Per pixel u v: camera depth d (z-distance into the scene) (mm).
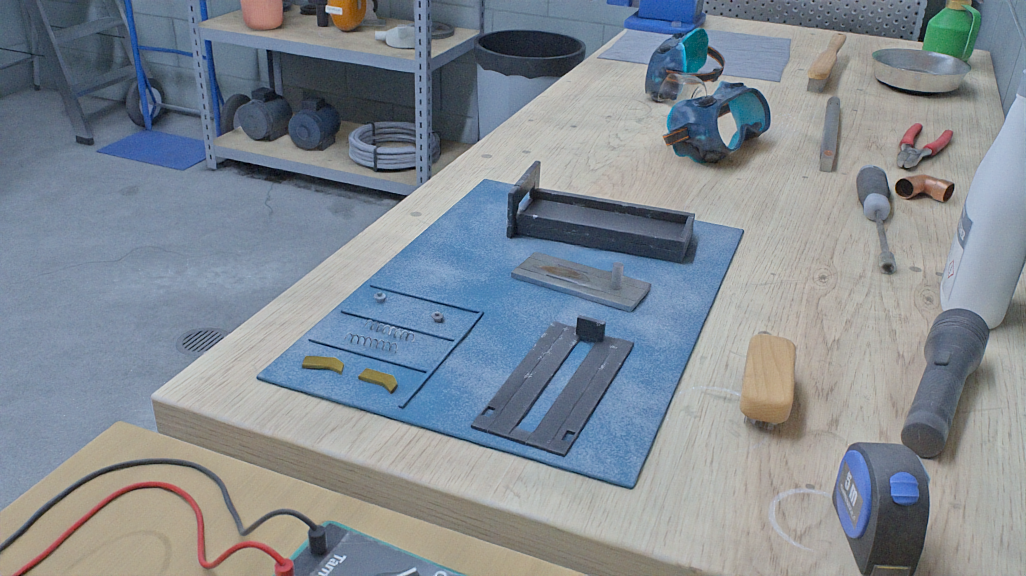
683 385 718
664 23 1718
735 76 1476
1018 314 837
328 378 701
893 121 1311
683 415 684
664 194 1047
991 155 772
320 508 584
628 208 948
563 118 1263
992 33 1742
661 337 771
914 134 1231
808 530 584
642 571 570
